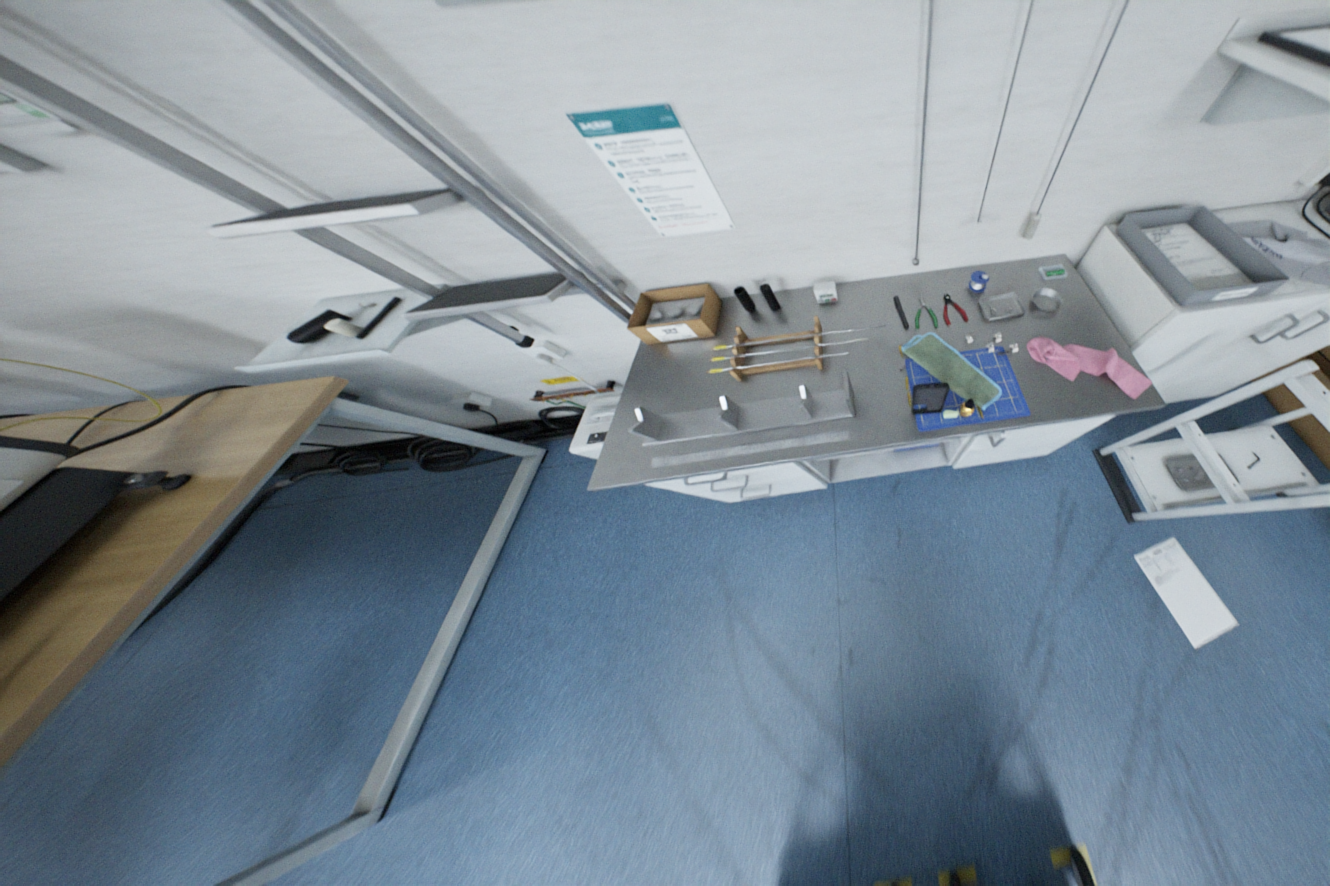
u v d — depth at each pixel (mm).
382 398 1308
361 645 1232
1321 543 1267
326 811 1008
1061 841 914
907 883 888
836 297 1027
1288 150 883
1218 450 1344
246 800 1029
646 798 993
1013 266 1092
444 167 591
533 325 1069
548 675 1160
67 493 727
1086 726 1032
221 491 809
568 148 653
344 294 873
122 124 493
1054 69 649
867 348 934
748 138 682
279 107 547
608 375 1386
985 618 1190
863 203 848
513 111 592
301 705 1147
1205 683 1072
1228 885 863
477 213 738
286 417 920
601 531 1412
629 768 1028
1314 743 990
